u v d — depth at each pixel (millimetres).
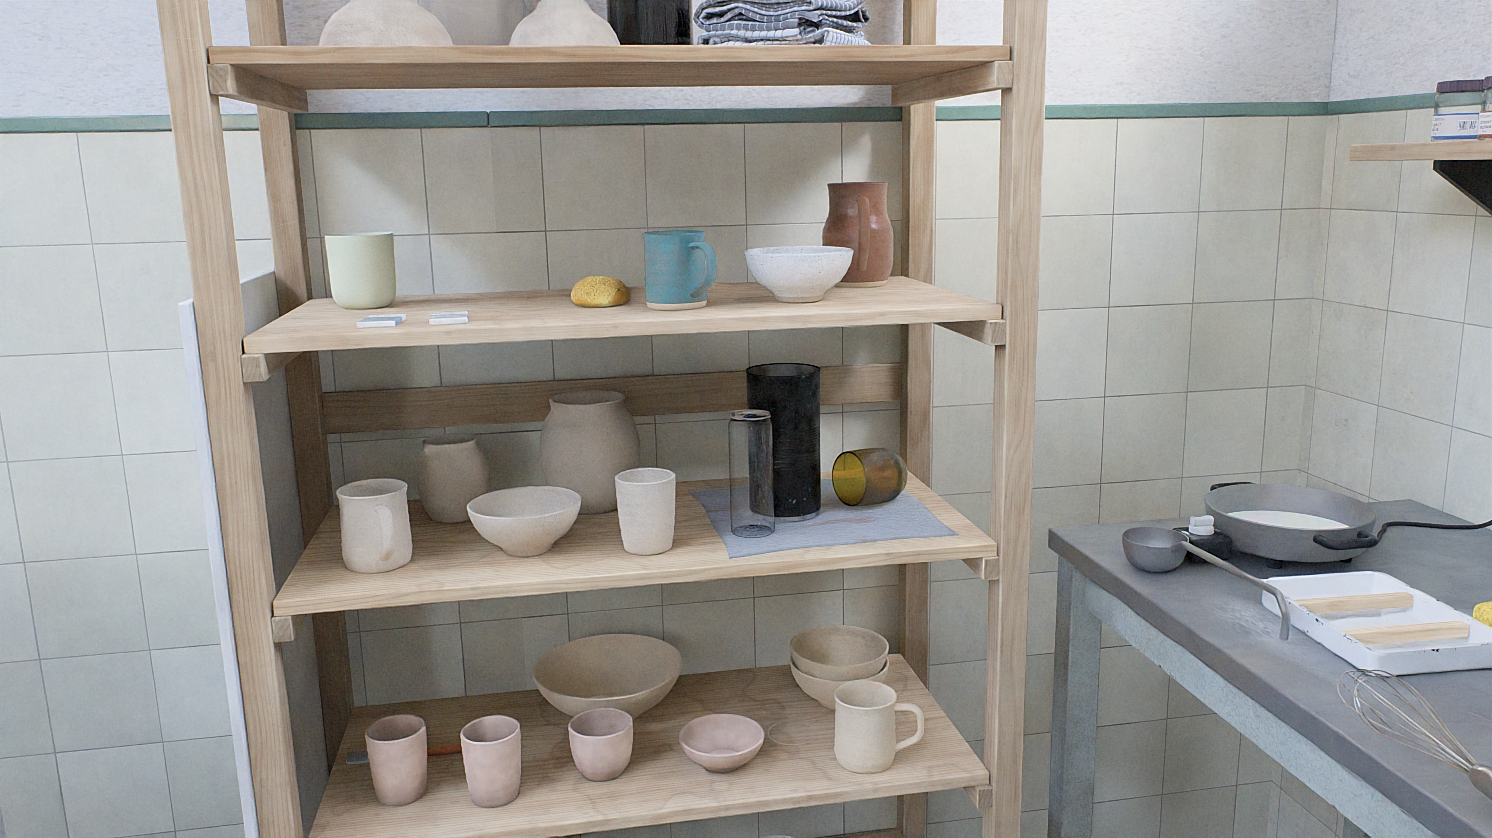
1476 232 1573
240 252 1598
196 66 1148
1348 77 1815
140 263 1578
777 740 1592
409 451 1698
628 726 1488
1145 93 1800
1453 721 1033
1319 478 1927
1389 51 1725
